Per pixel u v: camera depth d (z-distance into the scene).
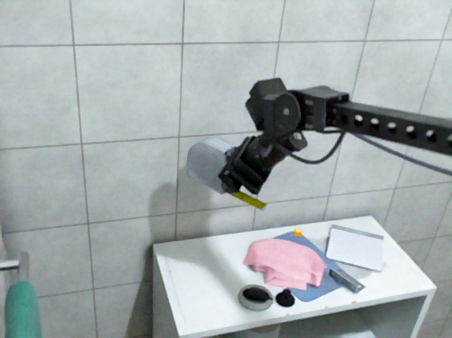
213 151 0.876
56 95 0.922
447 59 1.143
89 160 1.013
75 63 0.901
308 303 1.048
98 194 1.062
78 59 0.899
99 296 1.217
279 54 1.011
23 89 0.898
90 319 1.249
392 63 1.104
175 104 1.002
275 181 1.186
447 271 1.596
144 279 1.230
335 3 0.988
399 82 1.138
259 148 0.800
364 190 1.291
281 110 0.728
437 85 1.176
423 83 1.160
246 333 1.219
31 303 0.690
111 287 1.213
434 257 1.535
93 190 1.053
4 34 0.840
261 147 0.794
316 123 0.686
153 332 1.315
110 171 1.041
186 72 0.973
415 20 1.063
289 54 1.018
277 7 0.957
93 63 0.910
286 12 0.968
